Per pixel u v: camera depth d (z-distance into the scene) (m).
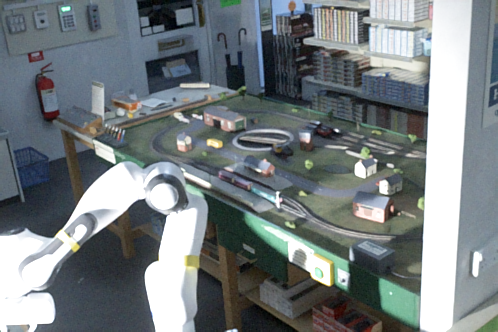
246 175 3.183
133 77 6.351
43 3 5.556
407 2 4.850
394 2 4.930
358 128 3.735
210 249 3.729
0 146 4.954
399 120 5.186
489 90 1.836
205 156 3.511
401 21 4.886
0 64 5.508
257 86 7.391
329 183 3.053
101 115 4.130
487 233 2.062
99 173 5.647
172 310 1.724
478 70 1.775
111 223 4.316
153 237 4.075
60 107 5.955
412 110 5.157
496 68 1.828
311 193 2.967
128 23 6.193
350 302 2.942
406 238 2.510
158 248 4.313
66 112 4.337
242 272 3.565
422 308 2.156
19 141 5.796
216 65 6.948
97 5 5.836
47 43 5.698
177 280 1.752
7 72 5.564
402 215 2.696
